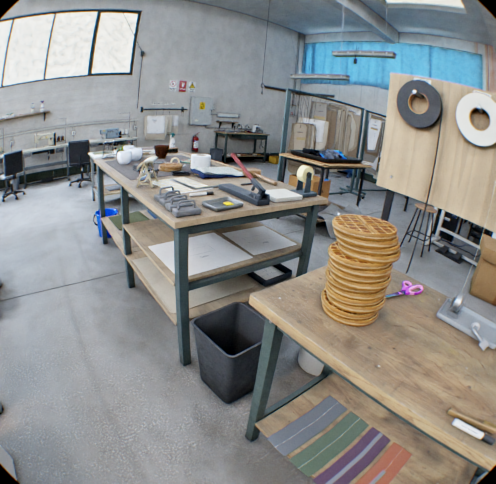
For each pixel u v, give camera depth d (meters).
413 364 0.619
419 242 3.853
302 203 1.660
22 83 4.247
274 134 9.164
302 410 1.178
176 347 1.754
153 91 6.330
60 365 1.407
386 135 0.991
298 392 1.286
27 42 3.837
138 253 2.199
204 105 7.139
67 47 4.567
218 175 2.025
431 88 0.766
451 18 3.621
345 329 0.752
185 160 2.528
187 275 1.396
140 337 1.786
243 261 1.710
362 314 0.755
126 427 1.153
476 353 0.628
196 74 6.796
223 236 2.008
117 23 4.995
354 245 0.687
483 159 0.707
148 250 1.719
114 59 5.430
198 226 1.349
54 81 4.703
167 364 1.611
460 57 4.611
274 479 0.989
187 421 1.262
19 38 3.639
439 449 0.869
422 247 3.357
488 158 0.690
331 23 6.552
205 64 6.808
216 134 7.836
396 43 5.829
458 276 2.942
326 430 1.069
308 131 4.383
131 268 2.223
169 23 5.685
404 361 0.632
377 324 0.774
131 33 5.342
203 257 1.706
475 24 3.291
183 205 1.348
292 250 1.908
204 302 1.725
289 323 0.766
